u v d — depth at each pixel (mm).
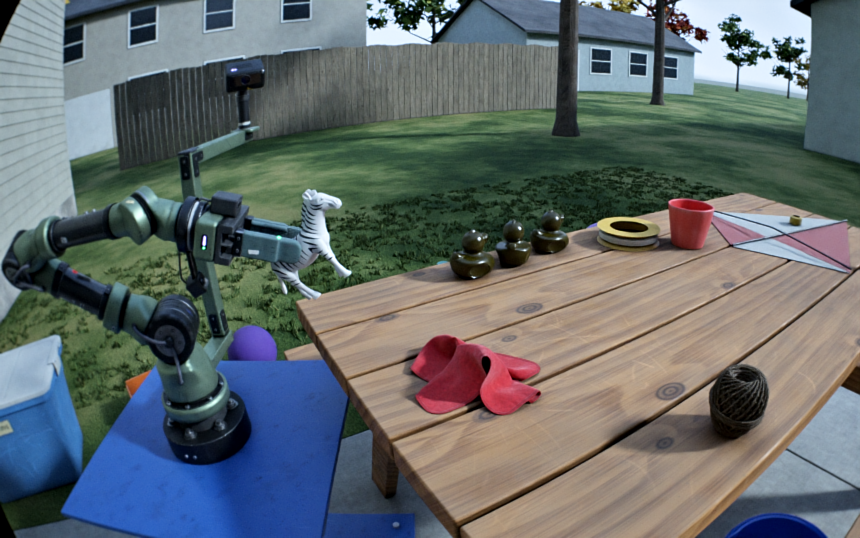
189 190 774
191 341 648
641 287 938
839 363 675
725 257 1091
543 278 972
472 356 636
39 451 975
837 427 1577
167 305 645
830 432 1557
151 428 730
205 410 674
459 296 895
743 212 1467
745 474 486
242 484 654
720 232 1258
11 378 960
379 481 1329
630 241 1112
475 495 472
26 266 449
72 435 1174
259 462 705
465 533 426
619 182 5070
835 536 1120
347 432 1610
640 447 538
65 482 1071
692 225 1097
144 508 555
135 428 720
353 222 3818
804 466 1417
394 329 781
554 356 718
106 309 566
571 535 425
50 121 3453
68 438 1112
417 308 849
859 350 707
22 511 879
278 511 617
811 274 1006
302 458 729
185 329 638
